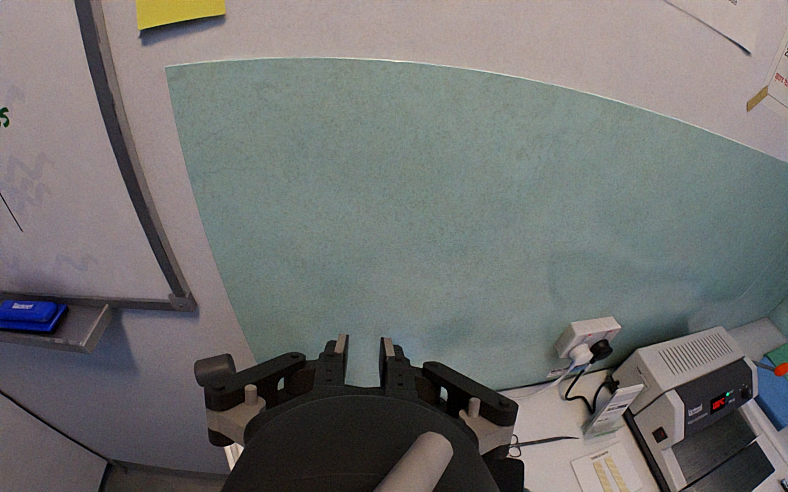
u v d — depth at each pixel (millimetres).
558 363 605
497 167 298
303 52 217
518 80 245
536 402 614
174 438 690
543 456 516
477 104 256
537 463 505
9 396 526
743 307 697
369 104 246
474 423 114
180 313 377
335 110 245
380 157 277
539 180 313
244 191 278
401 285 383
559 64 243
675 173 329
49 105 182
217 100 222
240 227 301
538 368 601
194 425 628
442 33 221
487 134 275
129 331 390
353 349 458
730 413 512
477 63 239
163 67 200
